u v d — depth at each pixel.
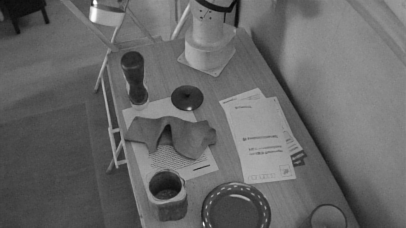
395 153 0.542
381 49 0.523
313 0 0.685
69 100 1.932
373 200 0.630
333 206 0.590
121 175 1.647
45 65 2.112
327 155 0.785
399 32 0.367
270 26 0.919
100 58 2.155
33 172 1.631
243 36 1.018
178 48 0.976
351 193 0.710
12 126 1.803
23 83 2.011
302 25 0.757
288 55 0.862
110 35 2.299
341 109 0.688
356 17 0.565
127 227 1.483
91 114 1.873
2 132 1.774
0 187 1.562
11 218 1.463
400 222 0.546
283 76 0.920
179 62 0.940
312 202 0.692
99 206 1.540
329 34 0.664
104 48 2.215
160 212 0.621
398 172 0.541
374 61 0.550
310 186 0.715
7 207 1.497
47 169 1.647
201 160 0.751
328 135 0.762
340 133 0.711
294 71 0.853
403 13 0.373
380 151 0.585
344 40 0.620
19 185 1.579
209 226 0.642
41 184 1.592
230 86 0.890
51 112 1.874
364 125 0.621
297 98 0.872
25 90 1.975
